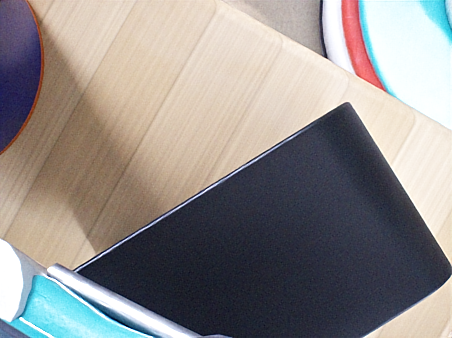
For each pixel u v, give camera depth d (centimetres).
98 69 21.6
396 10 86.4
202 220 12.9
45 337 6.5
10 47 18.7
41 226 21.5
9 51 18.6
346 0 89.3
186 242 12.9
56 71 21.6
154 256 12.9
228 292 12.8
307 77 21.5
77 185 21.5
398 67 86.3
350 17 89.1
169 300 12.8
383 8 86.4
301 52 21.6
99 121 21.6
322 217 12.8
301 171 12.8
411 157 21.4
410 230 13.0
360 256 12.8
